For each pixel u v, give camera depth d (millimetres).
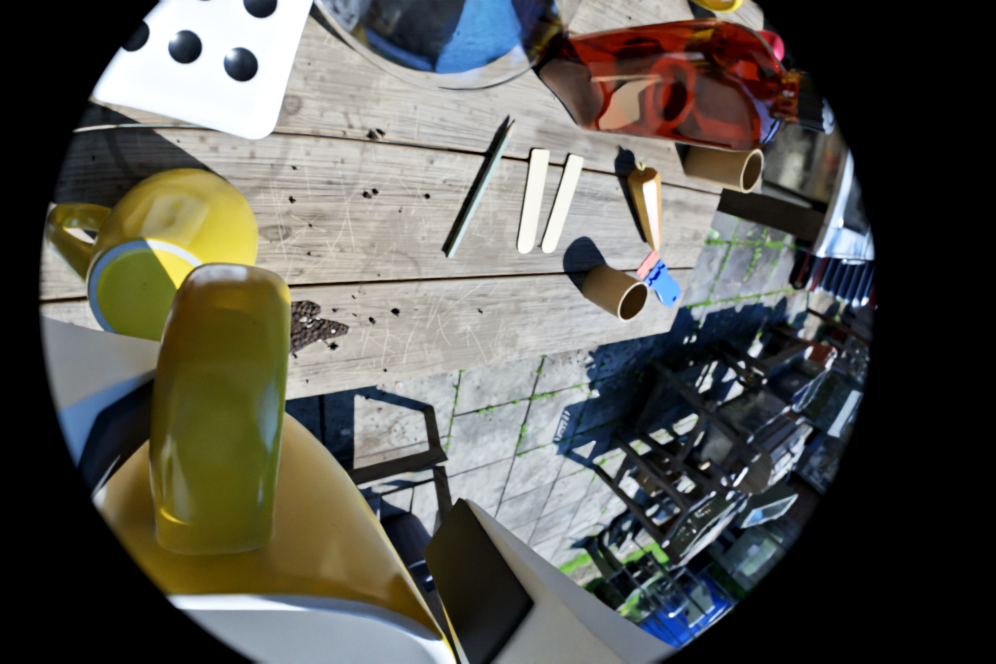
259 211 249
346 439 1429
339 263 292
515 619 51
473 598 60
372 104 252
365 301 317
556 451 2235
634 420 2570
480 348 405
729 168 376
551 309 429
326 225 275
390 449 1572
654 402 2264
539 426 2015
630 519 3461
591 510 3024
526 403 1862
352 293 308
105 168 193
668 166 417
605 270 420
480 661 50
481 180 312
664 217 452
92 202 197
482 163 310
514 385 1754
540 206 357
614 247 432
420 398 1512
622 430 2549
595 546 3359
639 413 2557
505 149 314
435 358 382
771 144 1424
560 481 2458
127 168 200
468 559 67
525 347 438
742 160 363
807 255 2818
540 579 55
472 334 390
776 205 655
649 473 2214
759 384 2261
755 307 2793
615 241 429
